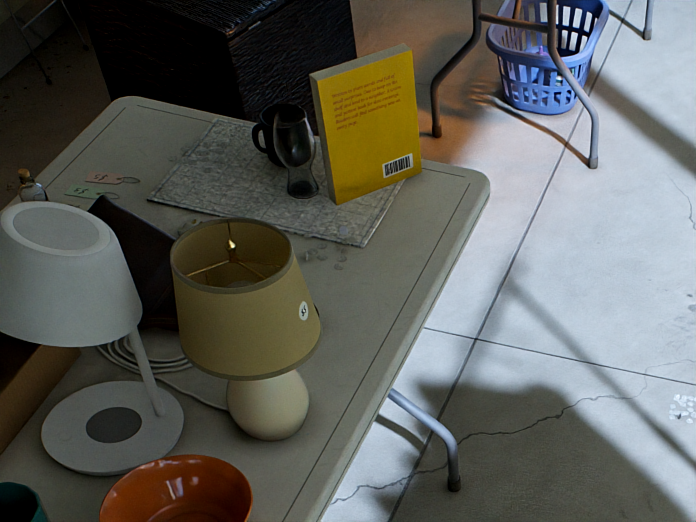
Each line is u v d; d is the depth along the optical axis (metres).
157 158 2.150
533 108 3.685
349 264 1.991
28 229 1.416
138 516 1.568
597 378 2.915
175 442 1.681
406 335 1.882
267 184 2.116
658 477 2.701
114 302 1.466
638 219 3.373
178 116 2.242
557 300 3.109
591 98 3.787
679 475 2.710
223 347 1.507
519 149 3.571
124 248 1.856
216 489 1.598
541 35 3.888
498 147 3.571
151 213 2.043
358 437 1.739
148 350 1.817
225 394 1.765
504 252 3.232
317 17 3.245
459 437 2.749
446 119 3.652
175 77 3.161
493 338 2.992
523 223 3.326
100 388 1.732
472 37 3.311
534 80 3.827
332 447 1.706
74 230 1.445
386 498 2.608
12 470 1.641
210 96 3.144
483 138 3.597
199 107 3.196
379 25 3.993
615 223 3.353
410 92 2.045
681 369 2.956
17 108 3.506
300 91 3.296
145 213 2.042
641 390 2.895
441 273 1.995
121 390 1.733
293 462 1.682
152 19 3.056
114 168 2.119
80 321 1.440
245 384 1.632
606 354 2.977
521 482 2.665
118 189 2.080
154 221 2.029
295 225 2.044
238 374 1.535
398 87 2.021
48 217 1.446
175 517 1.595
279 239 1.552
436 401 2.825
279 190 2.107
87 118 3.504
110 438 1.668
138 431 1.681
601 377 2.918
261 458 1.684
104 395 1.724
